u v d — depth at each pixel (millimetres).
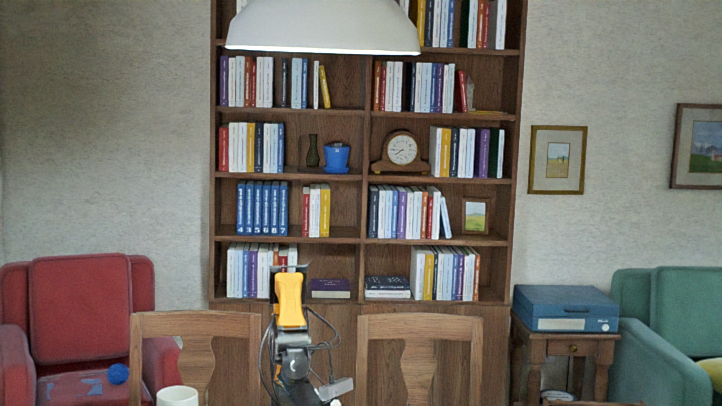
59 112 3745
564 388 4128
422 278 3694
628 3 3853
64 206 3812
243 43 1615
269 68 3501
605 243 4026
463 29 3658
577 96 3904
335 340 3662
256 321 2684
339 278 3932
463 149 3612
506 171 3729
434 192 3638
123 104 3759
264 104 3523
